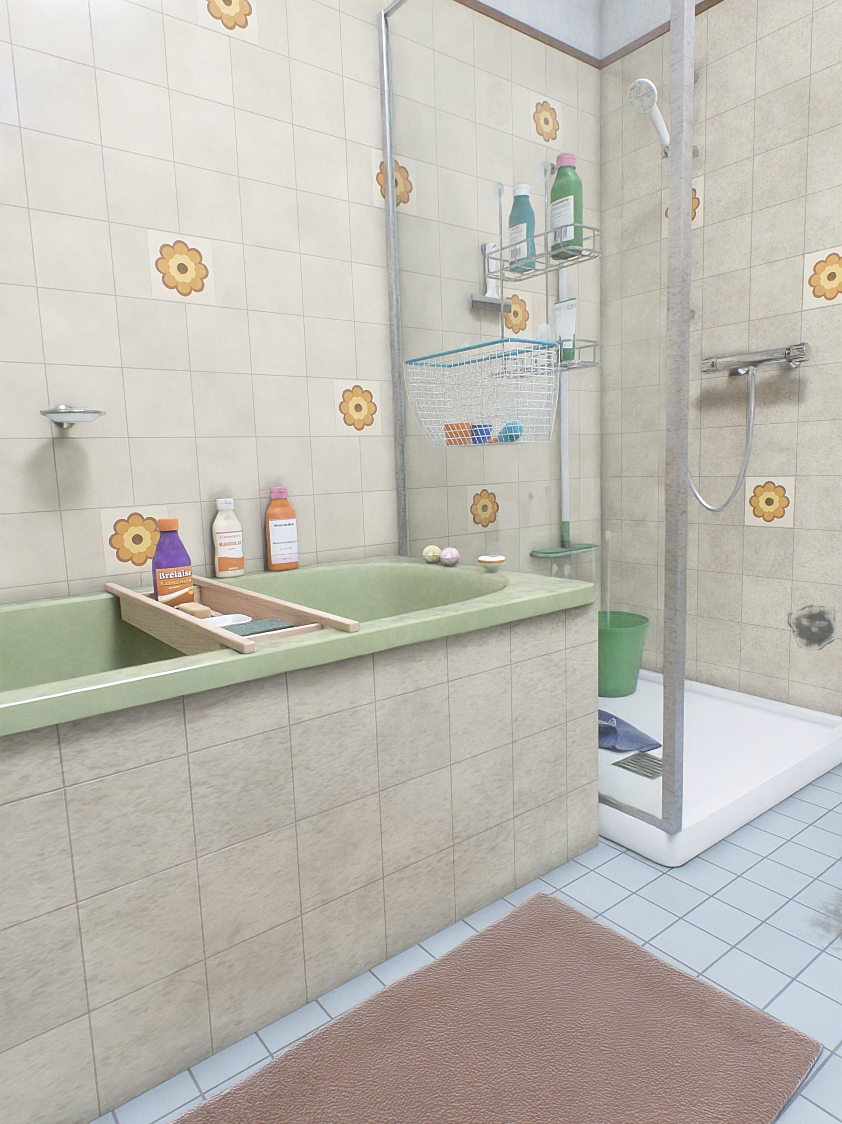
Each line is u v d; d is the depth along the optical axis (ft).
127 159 4.990
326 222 5.967
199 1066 3.273
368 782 3.743
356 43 5.993
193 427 5.435
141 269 5.109
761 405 6.834
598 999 3.565
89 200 4.867
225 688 3.210
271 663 3.296
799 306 6.462
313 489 6.109
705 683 7.638
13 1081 2.810
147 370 5.194
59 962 2.877
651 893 4.446
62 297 4.818
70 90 4.741
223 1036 3.355
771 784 5.401
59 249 4.782
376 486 6.501
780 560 6.855
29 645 4.652
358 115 6.063
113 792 2.949
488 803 4.306
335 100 5.920
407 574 5.937
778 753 6.043
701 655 7.638
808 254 6.352
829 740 6.048
